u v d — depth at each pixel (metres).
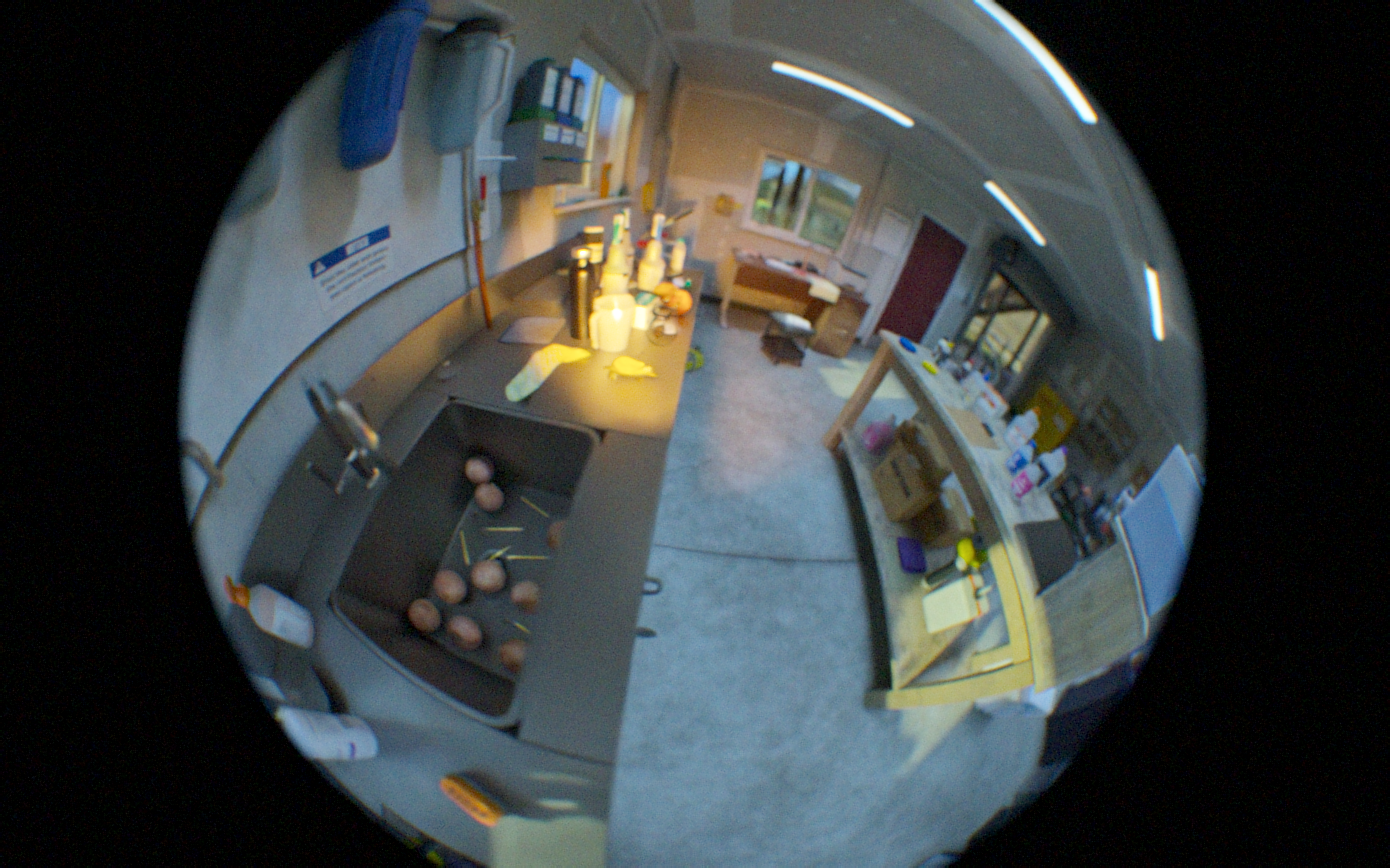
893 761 0.468
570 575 0.335
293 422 0.165
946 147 1.078
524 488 0.677
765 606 1.119
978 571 1.274
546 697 0.210
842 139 1.857
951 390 1.060
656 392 0.634
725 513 1.450
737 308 3.463
